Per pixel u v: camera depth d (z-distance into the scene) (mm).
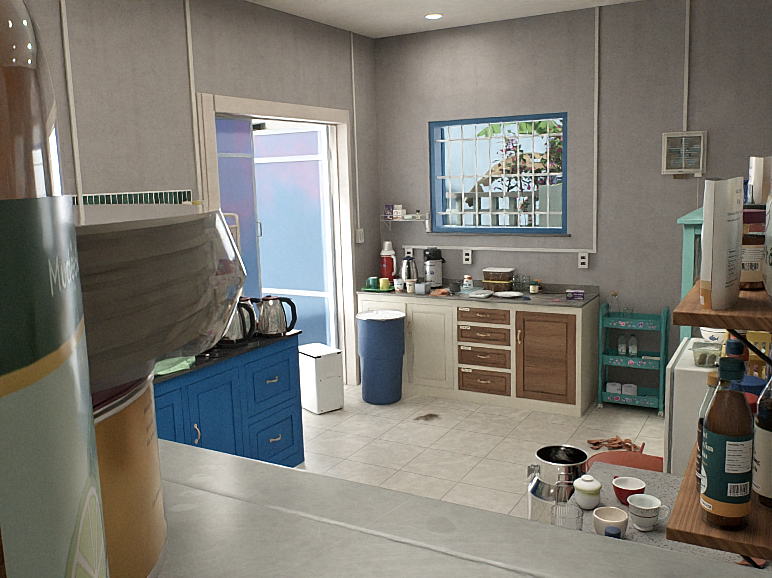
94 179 3770
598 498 2042
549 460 3597
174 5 4197
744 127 4875
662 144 5137
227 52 4608
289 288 6332
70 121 3617
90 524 85
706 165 5028
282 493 312
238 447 3990
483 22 5672
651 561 248
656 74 5105
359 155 6073
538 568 246
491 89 5733
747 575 237
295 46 5229
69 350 79
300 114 5288
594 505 2039
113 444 221
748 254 1106
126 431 228
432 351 5738
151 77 4073
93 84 3737
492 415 5298
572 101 5428
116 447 222
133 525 231
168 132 4204
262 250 6430
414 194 6217
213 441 3813
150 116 4080
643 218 5293
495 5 5108
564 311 5143
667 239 5230
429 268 5976
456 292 5784
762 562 1728
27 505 68
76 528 78
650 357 5289
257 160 6305
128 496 229
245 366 4011
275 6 4927
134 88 3971
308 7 4988
